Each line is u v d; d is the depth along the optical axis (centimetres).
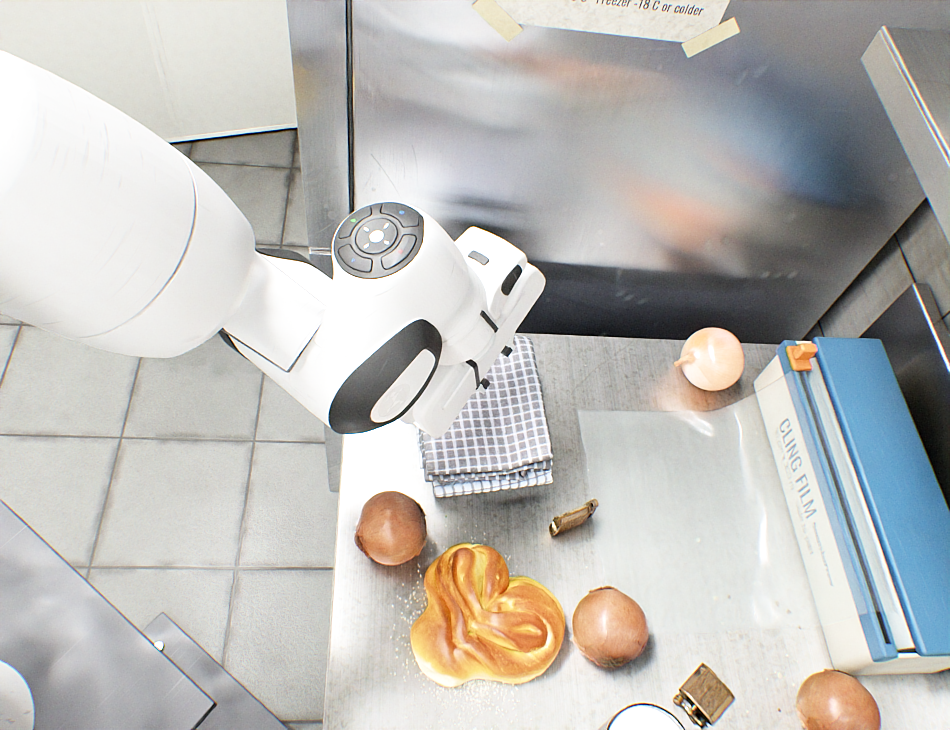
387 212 56.4
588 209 90.1
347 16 69.7
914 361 91.9
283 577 164.5
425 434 83.7
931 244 93.2
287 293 60.4
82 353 187.6
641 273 100.7
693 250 97.0
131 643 78.6
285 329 59.1
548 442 83.1
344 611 78.5
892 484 81.5
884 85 56.1
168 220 34.9
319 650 157.4
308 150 81.8
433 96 75.8
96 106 32.9
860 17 69.7
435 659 73.8
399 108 76.9
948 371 86.3
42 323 35.0
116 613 79.9
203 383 187.1
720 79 75.0
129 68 204.8
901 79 54.3
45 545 82.8
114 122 33.3
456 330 64.3
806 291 105.1
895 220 93.3
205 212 37.4
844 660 78.8
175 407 182.8
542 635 75.0
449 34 70.0
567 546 85.1
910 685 81.4
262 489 174.4
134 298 35.1
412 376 59.4
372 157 82.3
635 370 99.1
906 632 76.1
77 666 76.9
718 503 90.2
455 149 81.7
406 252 54.5
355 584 80.1
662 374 99.2
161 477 173.1
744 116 79.0
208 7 198.2
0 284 31.1
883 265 102.0
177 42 203.1
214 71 213.2
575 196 88.2
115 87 207.9
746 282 103.0
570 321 109.6
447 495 84.9
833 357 89.9
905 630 76.2
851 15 69.5
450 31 69.7
